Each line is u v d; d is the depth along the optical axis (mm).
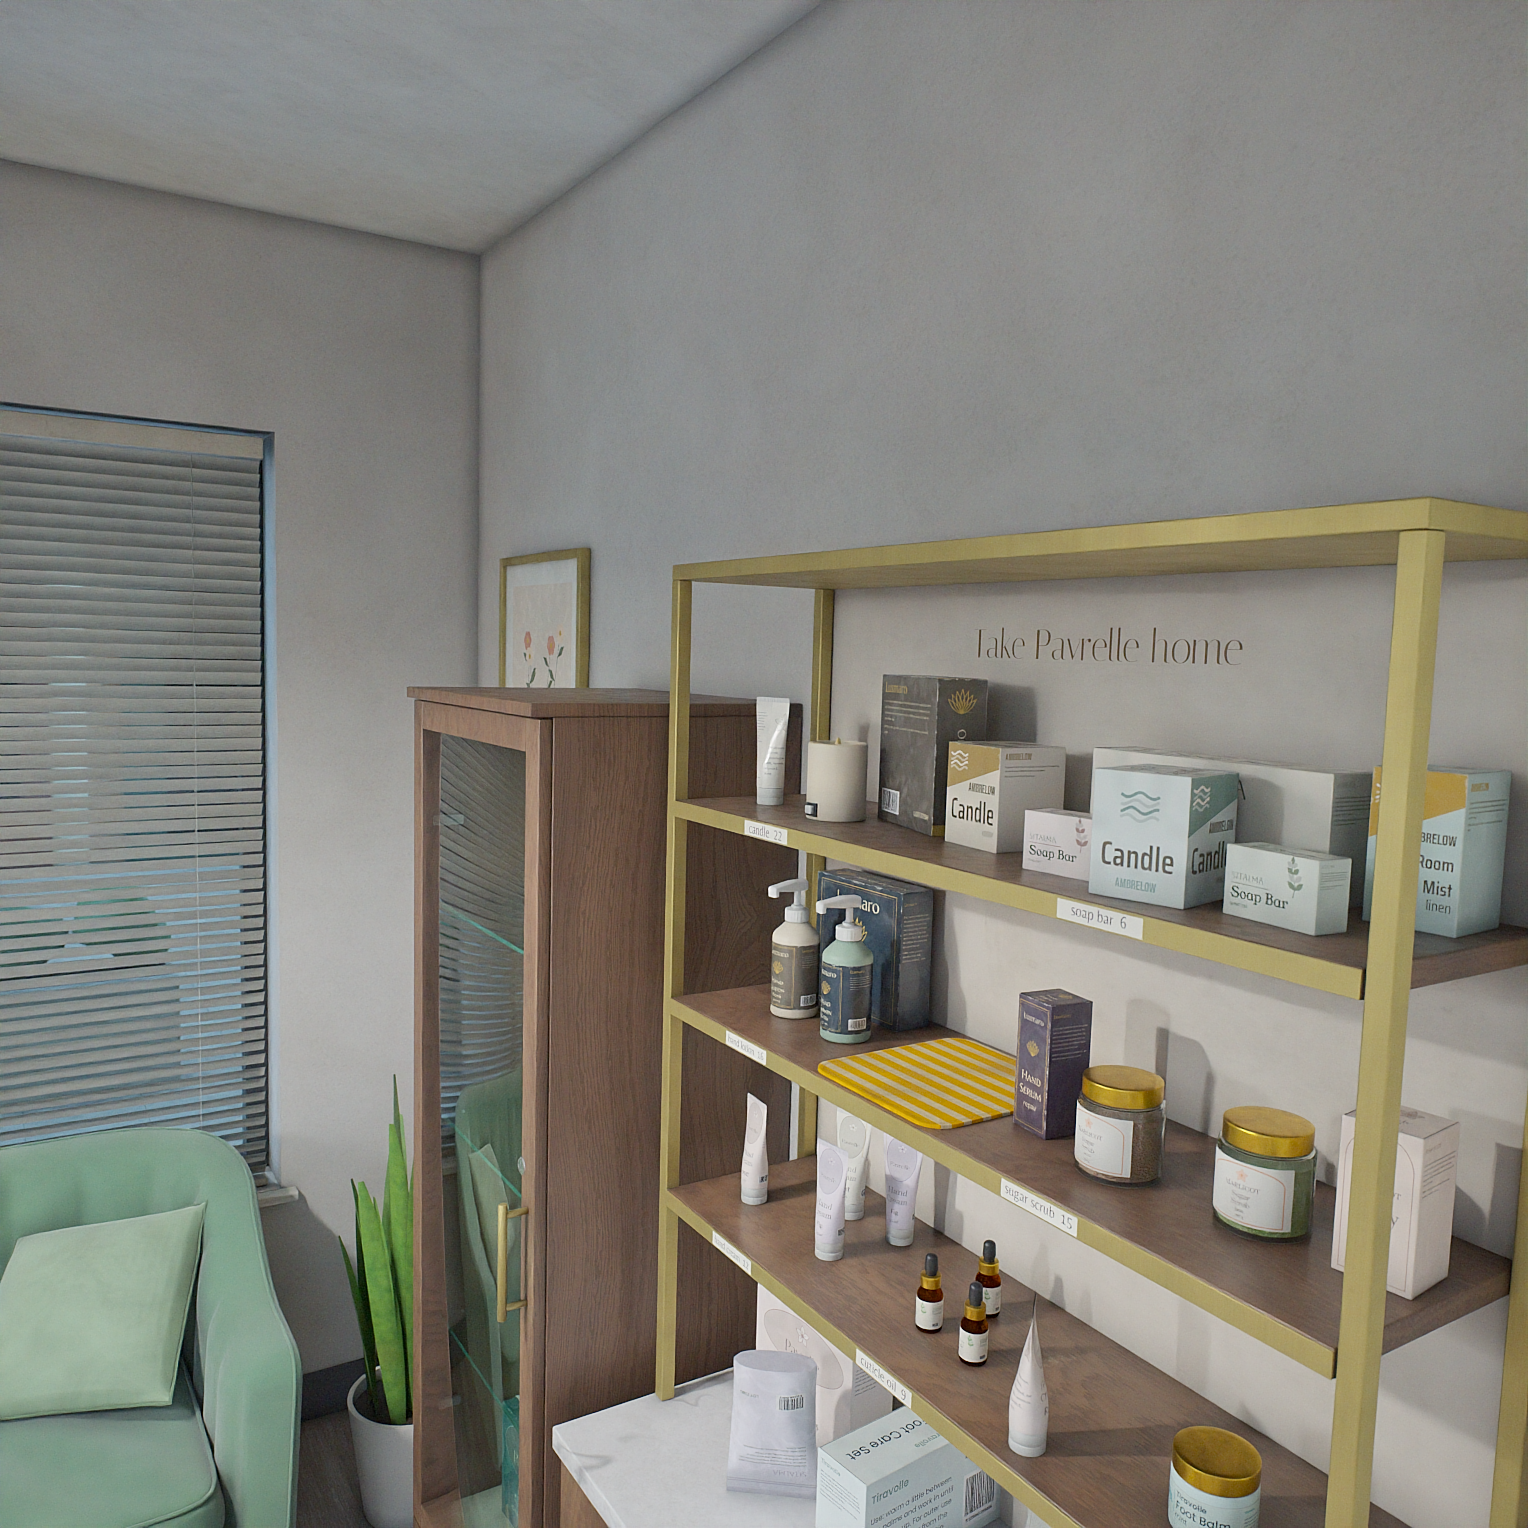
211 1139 2572
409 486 2821
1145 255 1248
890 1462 1366
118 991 2648
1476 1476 995
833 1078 1325
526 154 2262
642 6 1728
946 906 1524
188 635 2643
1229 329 1167
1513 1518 951
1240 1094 1173
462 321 2850
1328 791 983
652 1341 1750
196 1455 2115
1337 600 1076
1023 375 1397
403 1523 2527
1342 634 1073
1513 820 957
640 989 1687
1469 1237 994
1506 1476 955
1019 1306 1375
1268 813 1032
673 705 1597
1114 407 1287
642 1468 1543
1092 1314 1339
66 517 2501
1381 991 796
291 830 2754
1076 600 1331
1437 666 1004
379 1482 2512
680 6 1725
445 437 2854
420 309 2797
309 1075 2825
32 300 2403
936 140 1511
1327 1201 1061
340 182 2428
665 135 2091
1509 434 958
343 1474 2711
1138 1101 1070
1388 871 790
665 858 1689
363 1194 2445
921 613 1550
